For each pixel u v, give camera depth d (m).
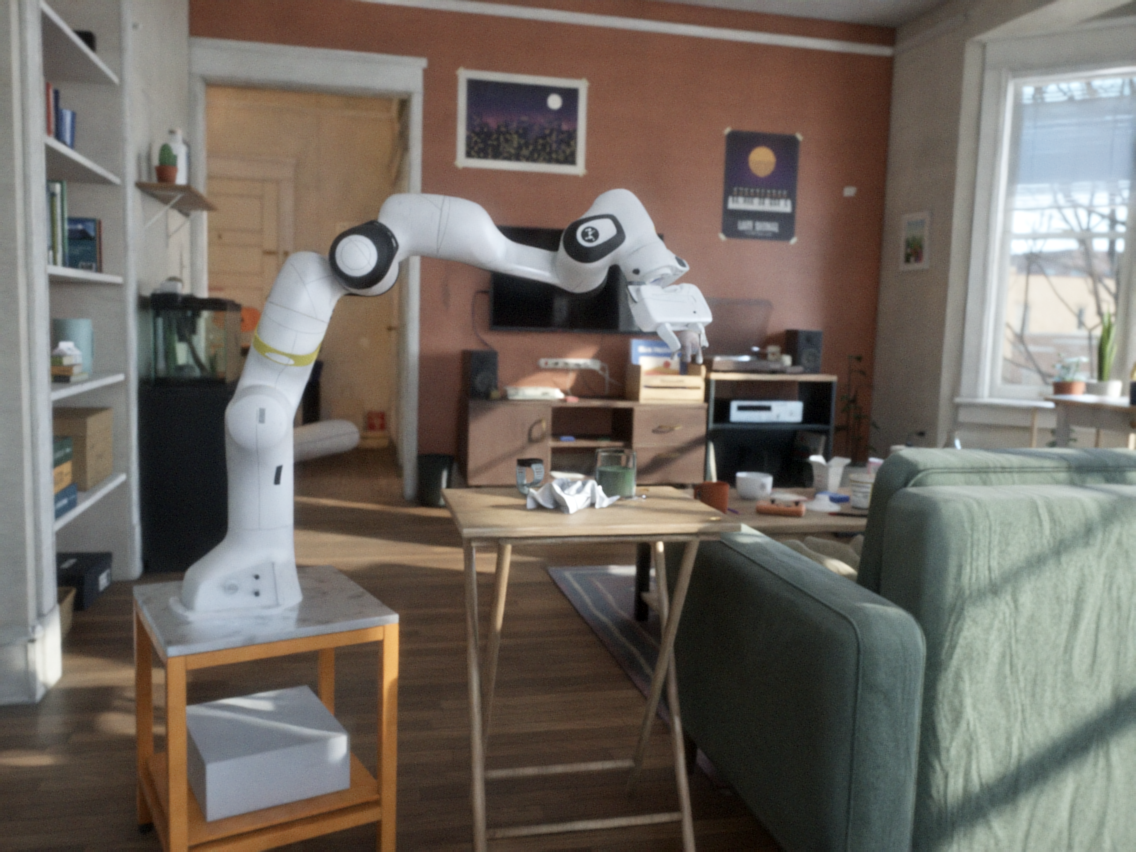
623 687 2.608
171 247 4.286
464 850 1.785
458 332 5.178
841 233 5.625
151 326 3.491
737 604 1.695
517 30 5.072
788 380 5.652
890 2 5.137
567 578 3.673
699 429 5.080
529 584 3.595
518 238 5.123
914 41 5.345
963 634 1.353
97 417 3.162
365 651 2.825
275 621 1.595
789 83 5.449
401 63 4.932
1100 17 4.607
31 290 2.348
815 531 2.722
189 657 1.477
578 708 2.457
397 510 4.886
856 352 5.733
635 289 1.623
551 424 5.353
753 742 1.635
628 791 1.985
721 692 1.778
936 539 1.341
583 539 1.590
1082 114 4.701
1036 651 1.380
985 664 1.364
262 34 4.790
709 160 5.392
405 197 1.647
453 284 5.144
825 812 1.390
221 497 3.605
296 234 7.749
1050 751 1.404
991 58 4.854
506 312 5.153
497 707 2.447
